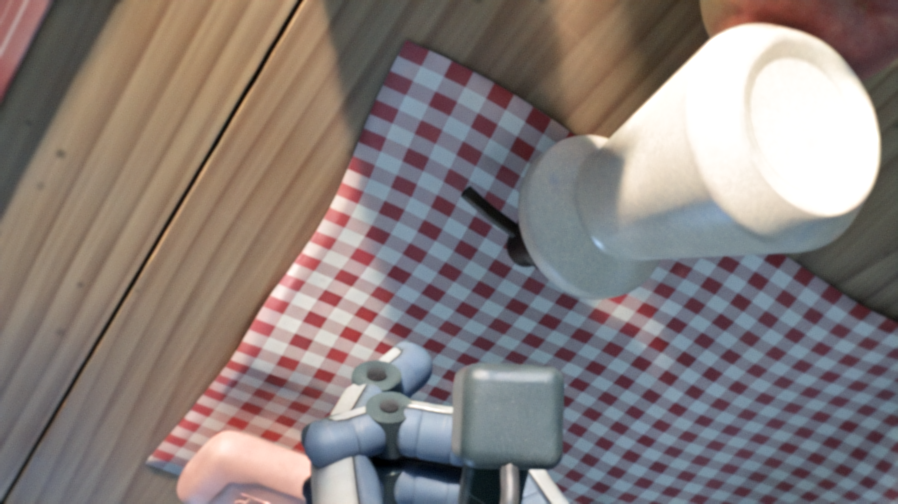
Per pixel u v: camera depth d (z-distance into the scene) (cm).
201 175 42.3
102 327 47.6
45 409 51.0
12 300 46.1
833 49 31.8
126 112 40.0
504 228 43.1
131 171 41.9
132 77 39.0
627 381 52.1
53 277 45.4
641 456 56.5
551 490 24.3
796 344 51.3
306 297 46.9
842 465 58.0
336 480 25.2
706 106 28.2
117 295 46.3
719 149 27.9
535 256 37.7
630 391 52.6
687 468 57.6
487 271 46.7
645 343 50.5
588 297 38.4
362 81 39.8
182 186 42.5
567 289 38.1
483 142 41.8
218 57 38.7
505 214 44.5
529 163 42.7
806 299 49.2
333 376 50.2
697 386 52.9
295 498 52.4
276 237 44.7
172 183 42.4
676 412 54.1
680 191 29.6
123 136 40.7
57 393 50.3
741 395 53.7
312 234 44.7
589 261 36.7
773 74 29.1
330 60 39.1
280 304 46.9
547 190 37.0
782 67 29.3
